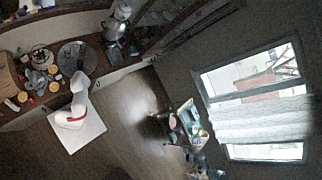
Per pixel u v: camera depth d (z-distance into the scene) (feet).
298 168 3.478
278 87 3.575
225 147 6.689
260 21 3.106
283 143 3.981
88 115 3.313
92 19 2.836
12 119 1.720
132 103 6.857
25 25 1.493
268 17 2.839
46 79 2.329
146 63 6.543
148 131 7.106
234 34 4.008
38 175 3.278
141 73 7.601
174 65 6.822
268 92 4.002
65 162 4.195
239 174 6.589
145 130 7.003
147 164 6.600
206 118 6.839
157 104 7.877
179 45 5.881
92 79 3.188
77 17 2.408
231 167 6.888
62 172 3.984
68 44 2.837
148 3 3.170
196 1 2.305
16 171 2.681
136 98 7.069
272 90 3.848
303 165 3.263
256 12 3.048
